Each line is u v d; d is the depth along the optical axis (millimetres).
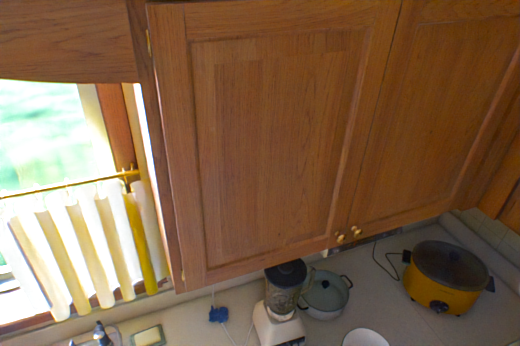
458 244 1791
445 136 1004
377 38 727
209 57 620
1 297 1231
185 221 809
